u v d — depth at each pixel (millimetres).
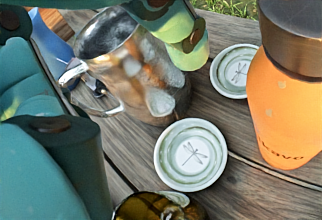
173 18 60
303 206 118
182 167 189
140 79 196
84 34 216
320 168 146
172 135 223
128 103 205
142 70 196
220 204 147
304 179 144
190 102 267
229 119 236
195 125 227
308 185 387
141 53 191
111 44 254
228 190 159
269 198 139
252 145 198
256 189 152
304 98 67
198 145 210
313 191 128
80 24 587
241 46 309
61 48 344
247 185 159
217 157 189
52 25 480
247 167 177
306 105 67
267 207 131
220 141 198
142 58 193
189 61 86
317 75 56
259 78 88
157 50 218
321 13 54
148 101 207
